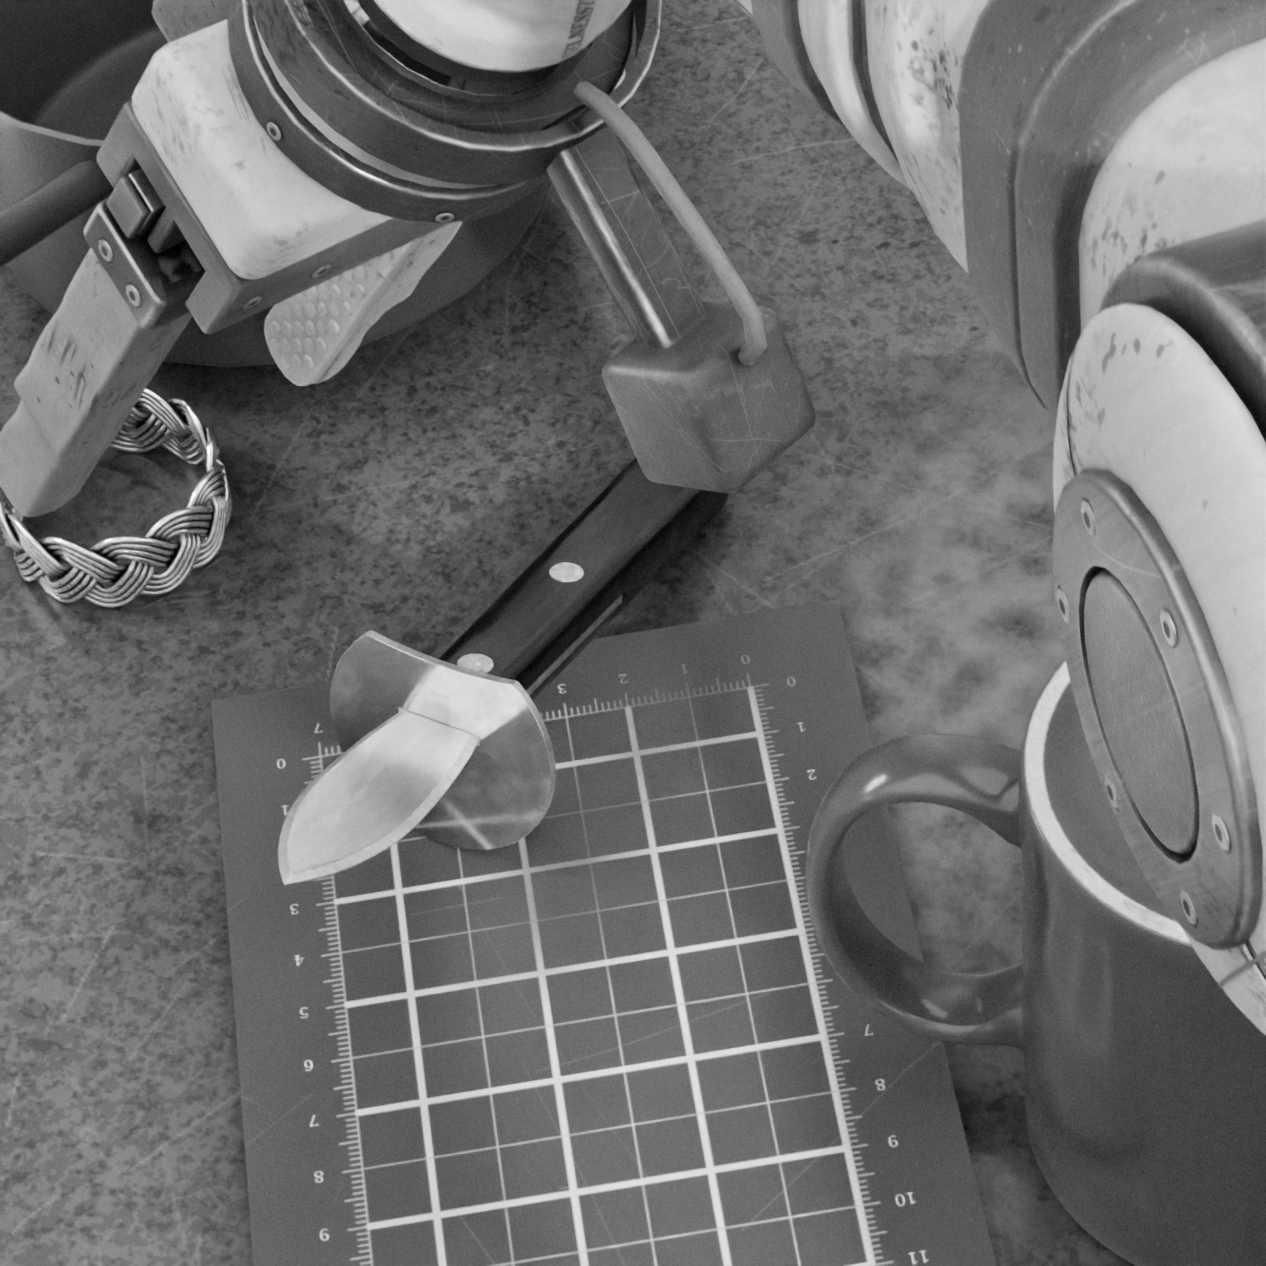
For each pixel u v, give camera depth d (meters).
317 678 0.770
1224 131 0.317
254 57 0.611
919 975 0.678
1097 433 0.300
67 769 0.759
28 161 0.775
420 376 0.829
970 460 0.795
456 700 0.709
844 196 0.857
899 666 0.757
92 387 0.683
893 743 0.634
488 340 0.835
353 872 0.729
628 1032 0.696
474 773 0.716
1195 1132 0.617
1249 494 0.277
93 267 0.661
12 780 0.758
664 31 0.904
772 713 0.747
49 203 0.743
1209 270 0.289
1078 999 0.614
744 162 0.868
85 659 0.779
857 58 0.373
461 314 0.841
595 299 0.841
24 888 0.738
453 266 0.811
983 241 0.354
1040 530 0.779
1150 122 0.324
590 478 0.802
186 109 0.617
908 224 0.848
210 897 0.733
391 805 0.692
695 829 0.728
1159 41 0.325
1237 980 0.306
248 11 0.614
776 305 0.834
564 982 0.706
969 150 0.350
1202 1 0.326
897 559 0.778
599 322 0.835
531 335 0.834
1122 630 0.300
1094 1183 0.647
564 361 0.828
